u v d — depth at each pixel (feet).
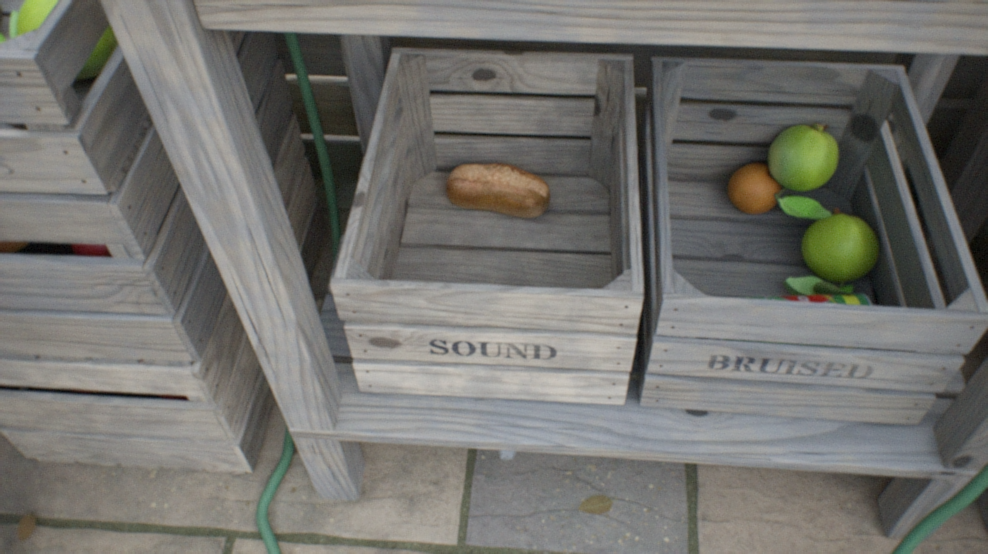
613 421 3.207
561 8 1.750
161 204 2.725
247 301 2.587
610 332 2.888
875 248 3.428
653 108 3.324
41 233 2.569
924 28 1.720
